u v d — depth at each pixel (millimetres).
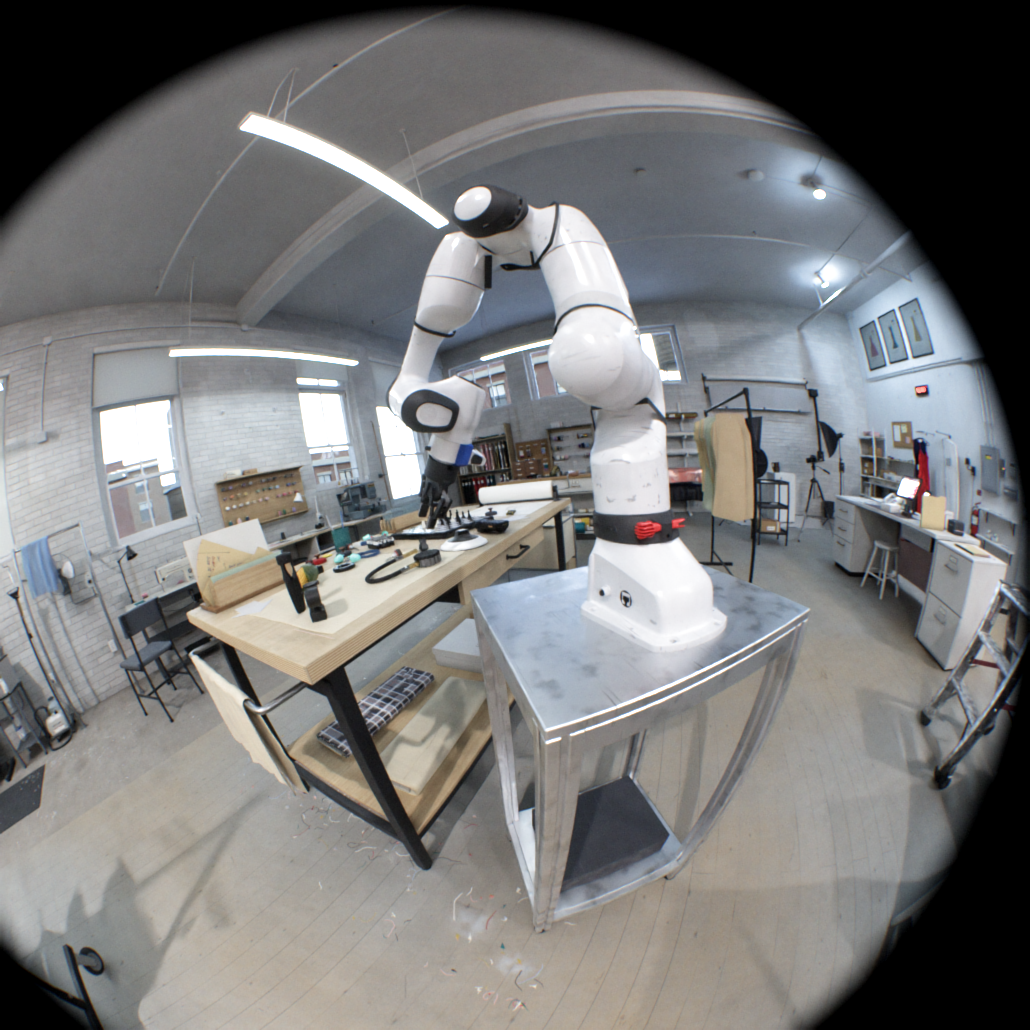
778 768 711
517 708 1546
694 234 1590
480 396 592
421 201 1074
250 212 1298
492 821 967
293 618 658
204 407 2782
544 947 488
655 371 332
